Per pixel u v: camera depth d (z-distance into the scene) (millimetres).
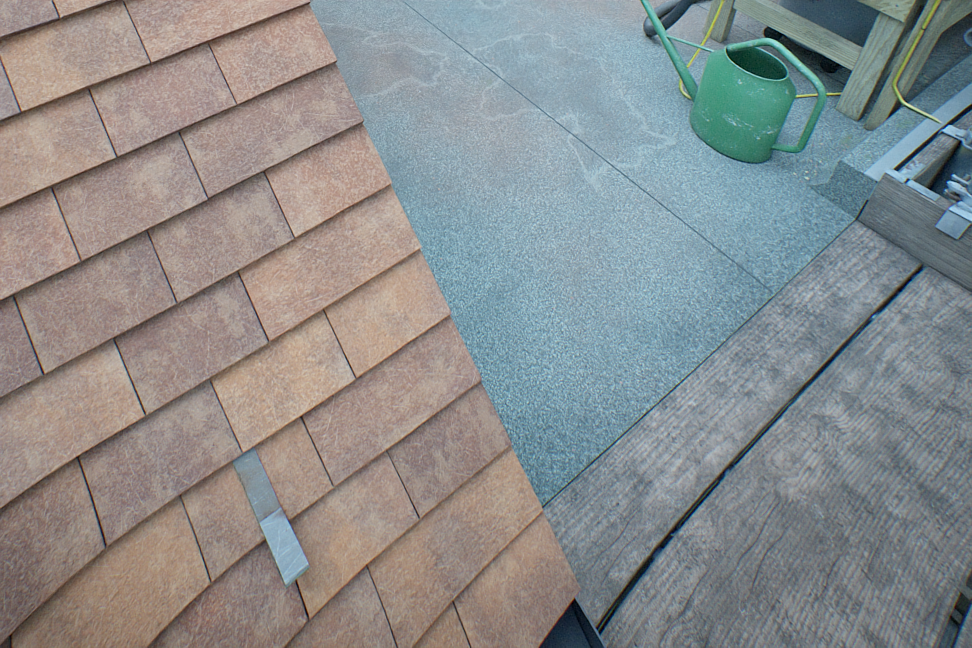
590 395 1540
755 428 1470
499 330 1675
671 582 1277
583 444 1456
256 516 837
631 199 1982
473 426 971
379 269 981
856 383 1546
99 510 788
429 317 990
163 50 960
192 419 850
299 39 1040
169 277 885
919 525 1378
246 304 911
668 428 1473
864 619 1282
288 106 1006
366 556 868
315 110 1017
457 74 2445
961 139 1874
